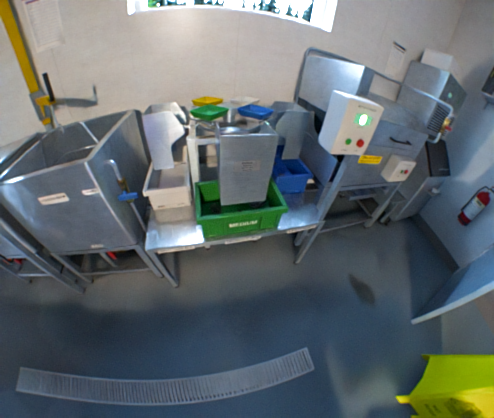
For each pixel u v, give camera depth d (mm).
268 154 557
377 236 1520
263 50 824
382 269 1262
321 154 897
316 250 1362
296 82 1017
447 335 779
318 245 1398
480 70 615
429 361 614
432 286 1126
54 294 765
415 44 814
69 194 453
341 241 1445
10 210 358
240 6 666
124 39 558
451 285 925
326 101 747
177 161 1081
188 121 1041
